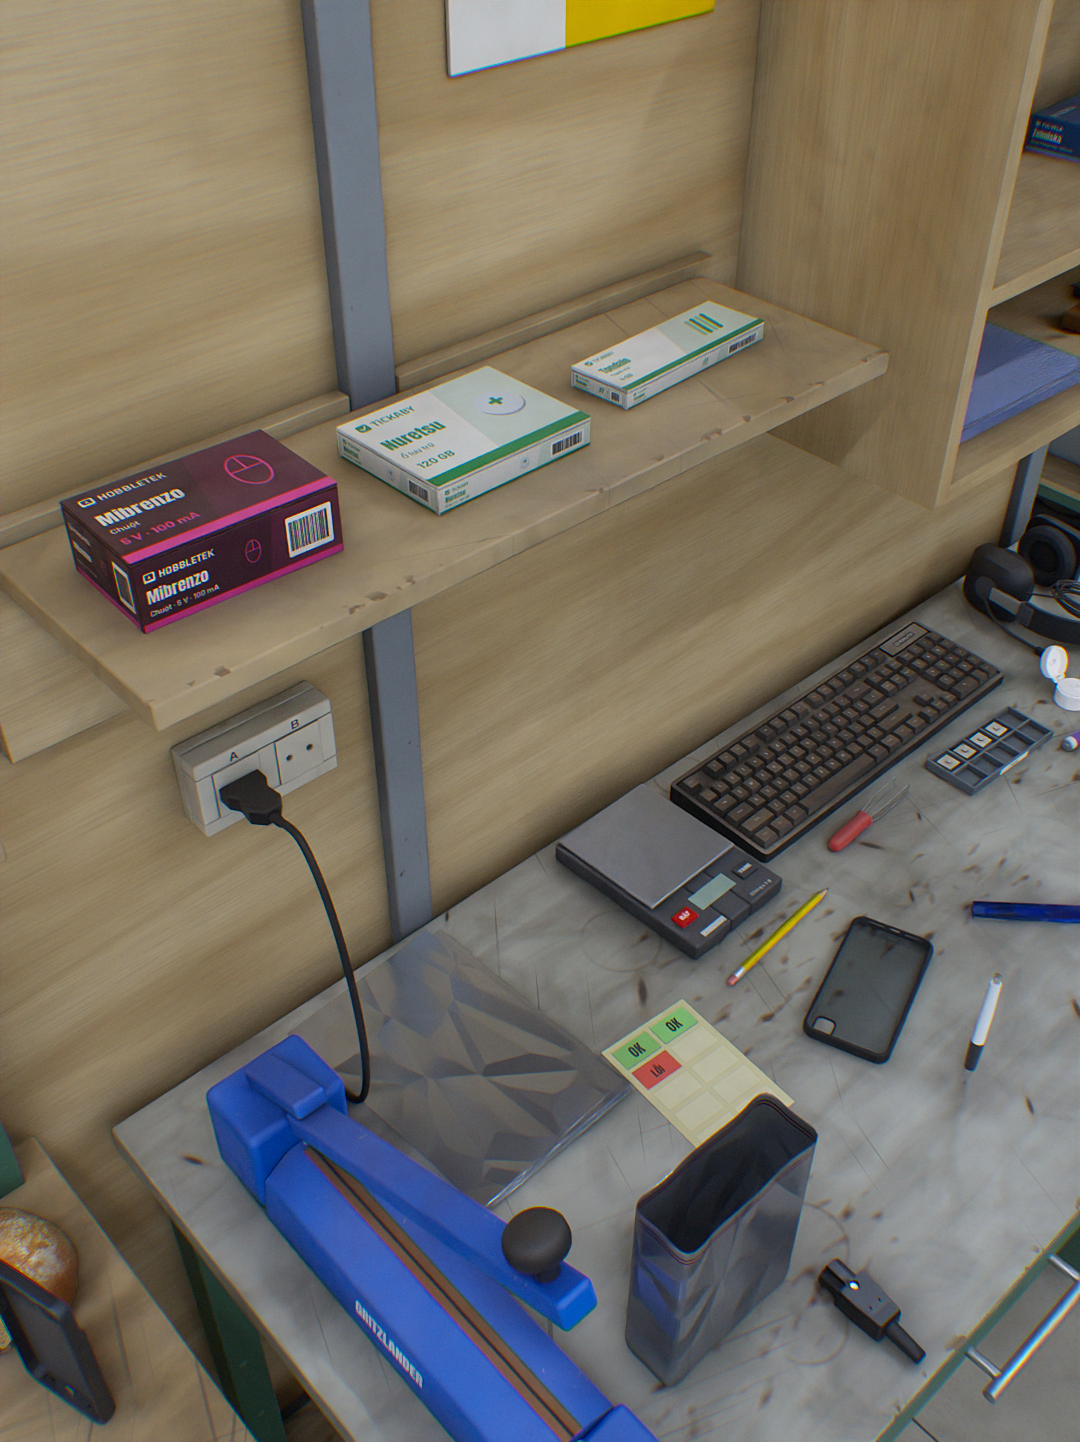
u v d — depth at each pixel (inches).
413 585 32.98
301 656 31.58
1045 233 47.10
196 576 31.41
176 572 31.00
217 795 42.20
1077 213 48.52
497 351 42.29
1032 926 54.08
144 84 31.65
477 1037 49.56
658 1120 47.37
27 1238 39.40
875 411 47.35
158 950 45.70
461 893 56.24
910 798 59.57
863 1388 40.51
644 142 43.18
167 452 36.76
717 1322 40.25
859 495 62.75
